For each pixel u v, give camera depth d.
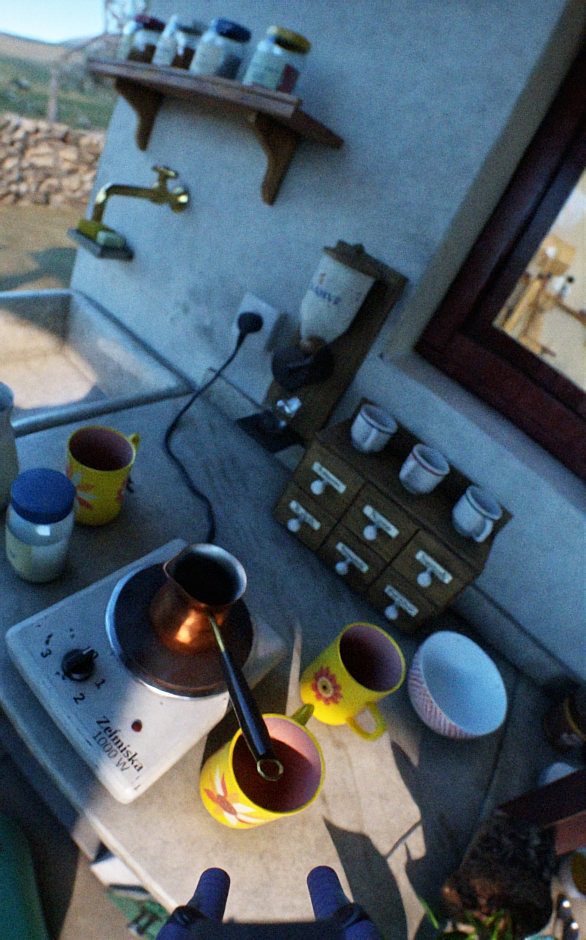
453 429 0.650
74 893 0.740
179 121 0.775
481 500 0.588
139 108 0.760
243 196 0.748
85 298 1.061
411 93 0.523
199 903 0.121
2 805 0.828
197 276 0.866
